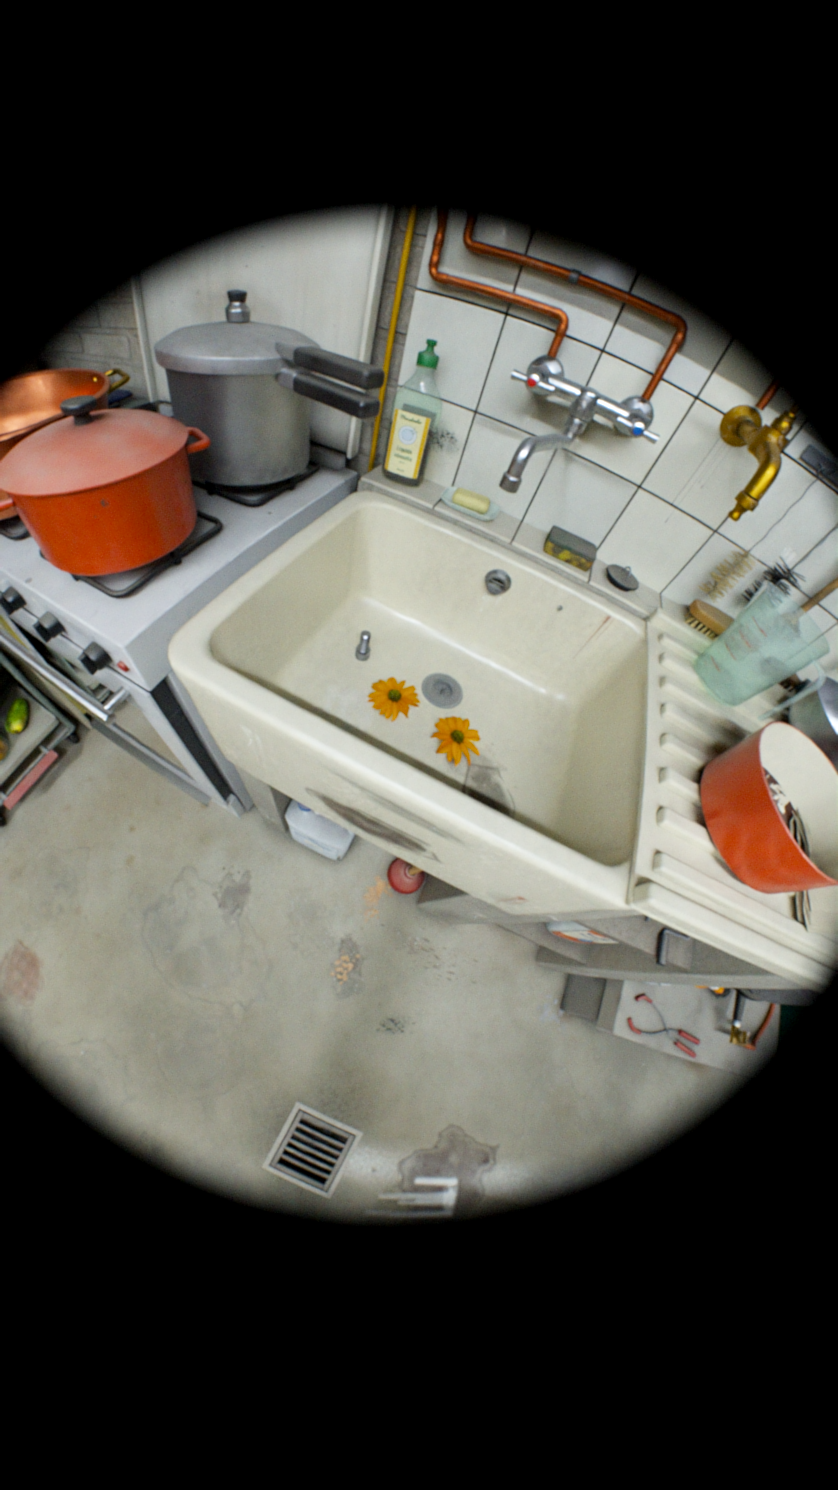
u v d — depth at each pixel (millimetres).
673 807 382
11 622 635
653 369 389
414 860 527
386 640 759
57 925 848
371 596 785
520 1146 762
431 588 709
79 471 291
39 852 932
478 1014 949
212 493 580
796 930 308
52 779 1052
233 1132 690
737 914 322
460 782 622
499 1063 883
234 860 1059
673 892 302
